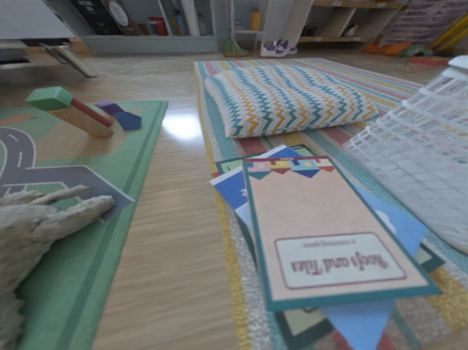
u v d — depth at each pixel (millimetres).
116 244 131
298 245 99
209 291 110
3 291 97
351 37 1129
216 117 312
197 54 1017
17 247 100
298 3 987
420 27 944
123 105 355
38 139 247
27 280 112
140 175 192
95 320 98
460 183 181
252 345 90
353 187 136
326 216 115
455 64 105
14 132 263
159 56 937
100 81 514
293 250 97
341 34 1197
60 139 248
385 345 90
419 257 110
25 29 371
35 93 183
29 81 506
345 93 226
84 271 116
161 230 143
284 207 120
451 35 881
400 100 396
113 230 139
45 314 99
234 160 188
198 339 94
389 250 98
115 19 865
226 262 123
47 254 124
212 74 585
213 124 288
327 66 731
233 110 203
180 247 132
